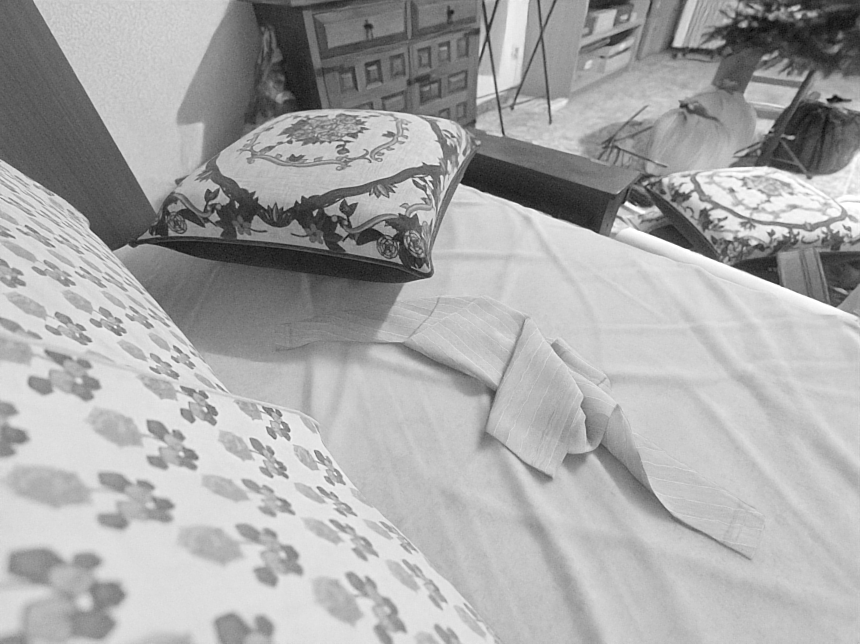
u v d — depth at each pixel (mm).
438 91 1930
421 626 178
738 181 1197
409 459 396
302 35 1368
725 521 343
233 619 114
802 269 908
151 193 1523
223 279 620
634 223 1500
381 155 543
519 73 2910
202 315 562
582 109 2706
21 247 297
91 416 170
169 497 154
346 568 178
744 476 374
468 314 533
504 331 501
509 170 859
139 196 754
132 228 769
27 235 329
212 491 177
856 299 1067
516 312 517
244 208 516
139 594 105
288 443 298
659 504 358
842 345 479
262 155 551
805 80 1651
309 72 1450
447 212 743
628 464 372
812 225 1066
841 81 2958
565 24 2546
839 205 1126
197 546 134
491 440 403
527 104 2826
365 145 555
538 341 468
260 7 1440
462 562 330
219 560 133
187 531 139
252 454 244
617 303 549
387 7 1516
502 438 398
